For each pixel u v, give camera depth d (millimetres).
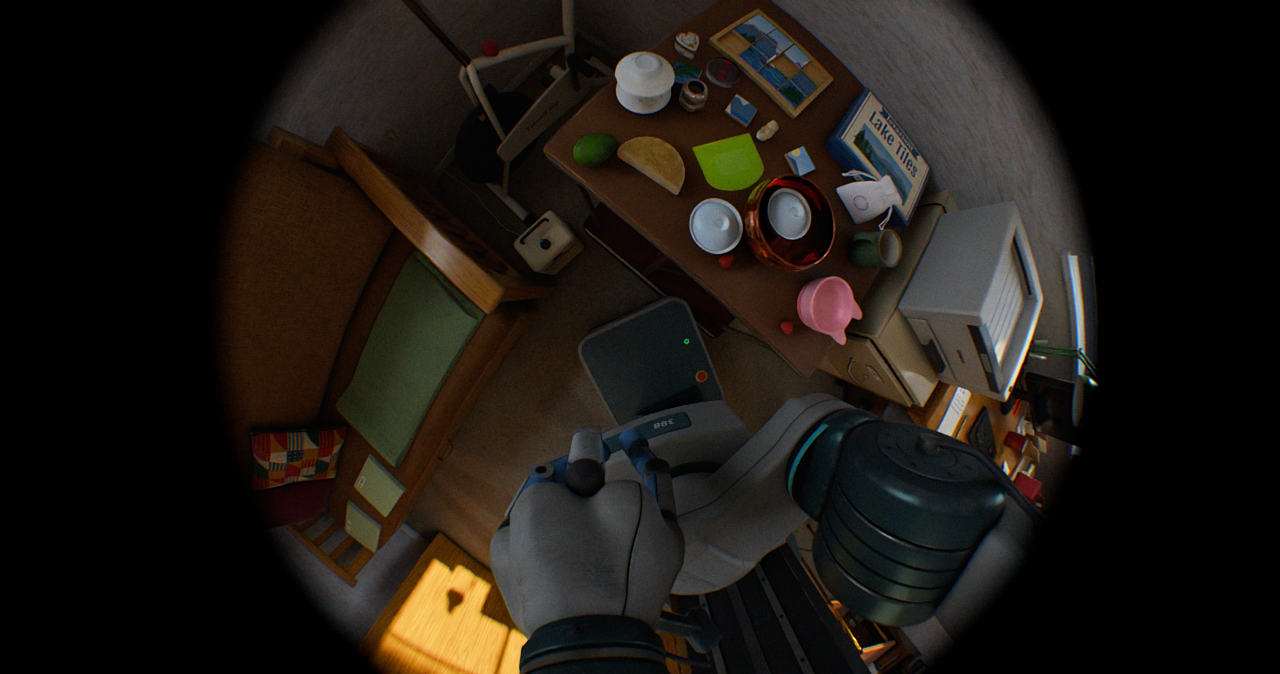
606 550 94
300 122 366
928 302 458
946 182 538
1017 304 402
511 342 1004
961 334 407
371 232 565
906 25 313
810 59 461
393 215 529
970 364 433
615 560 91
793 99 468
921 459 113
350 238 515
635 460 210
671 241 491
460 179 1060
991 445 641
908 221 488
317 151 413
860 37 413
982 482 82
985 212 396
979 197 475
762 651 192
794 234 443
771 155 491
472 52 707
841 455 161
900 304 531
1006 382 385
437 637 717
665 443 278
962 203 536
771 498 210
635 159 440
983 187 446
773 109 480
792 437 210
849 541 118
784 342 535
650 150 441
